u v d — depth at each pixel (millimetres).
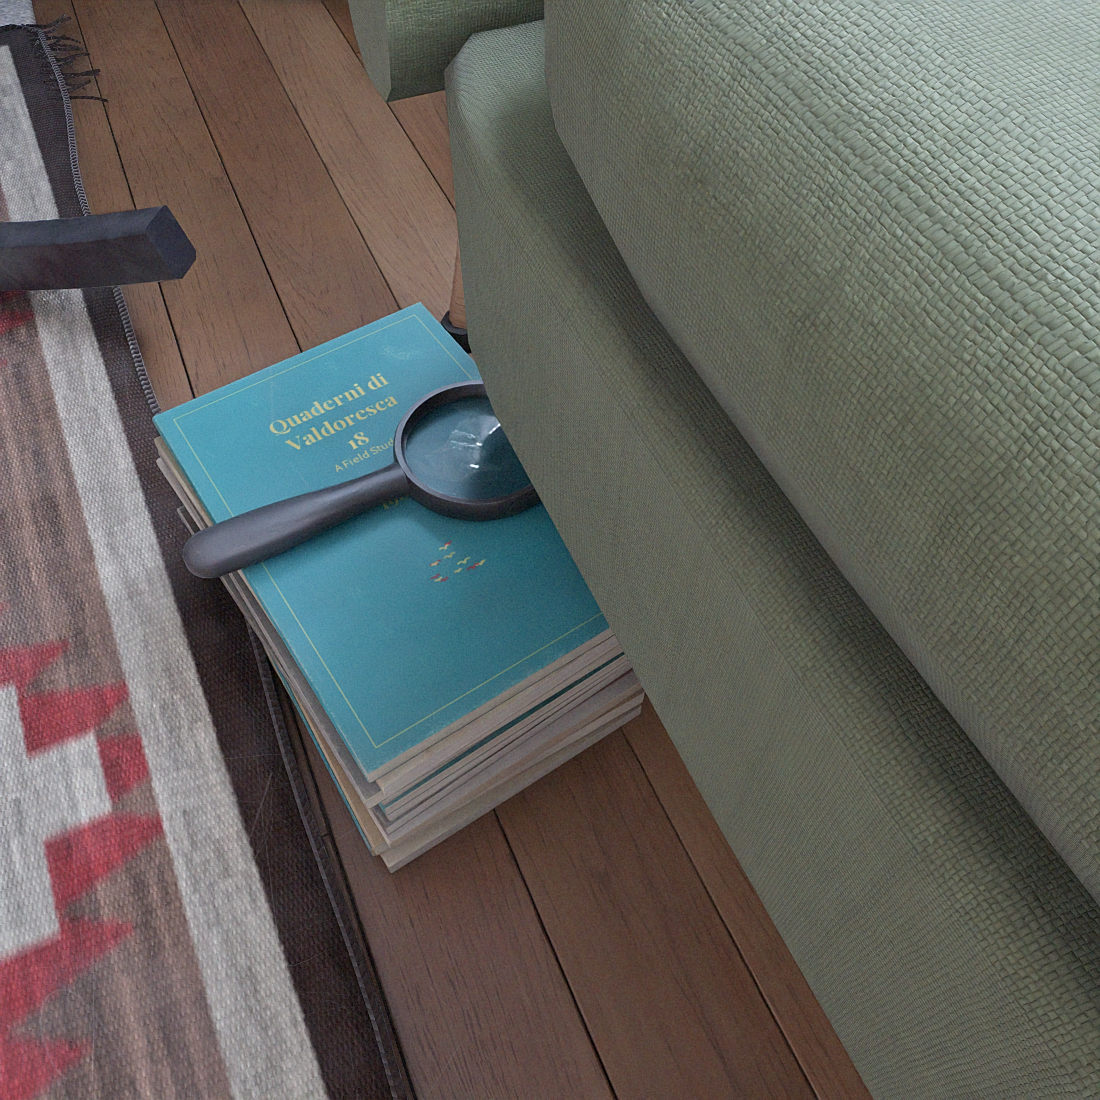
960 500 133
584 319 263
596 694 490
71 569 578
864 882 208
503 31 340
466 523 448
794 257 155
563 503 336
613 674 488
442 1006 446
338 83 923
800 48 157
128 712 523
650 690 311
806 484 170
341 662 405
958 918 176
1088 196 126
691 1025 442
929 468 137
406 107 898
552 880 481
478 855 488
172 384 683
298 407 491
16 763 505
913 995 205
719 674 247
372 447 475
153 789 498
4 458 630
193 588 570
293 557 436
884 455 145
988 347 128
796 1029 441
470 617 418
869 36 151
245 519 427
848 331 147
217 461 470
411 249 774
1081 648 121
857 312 145
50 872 472
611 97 194
